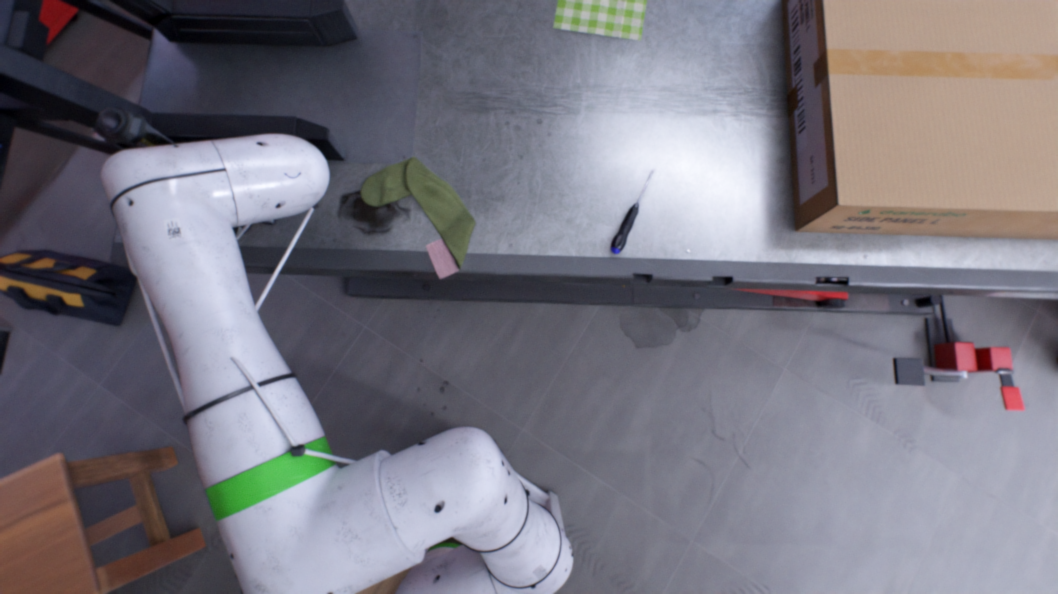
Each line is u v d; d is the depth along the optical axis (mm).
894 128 903
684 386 1691
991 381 1691
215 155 611
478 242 1024
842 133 902
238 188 619
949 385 1689
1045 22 939
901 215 917
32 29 926
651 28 1107
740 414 1675
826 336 1719
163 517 1504
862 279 1010
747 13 1113
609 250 1020
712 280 1053
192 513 1625
